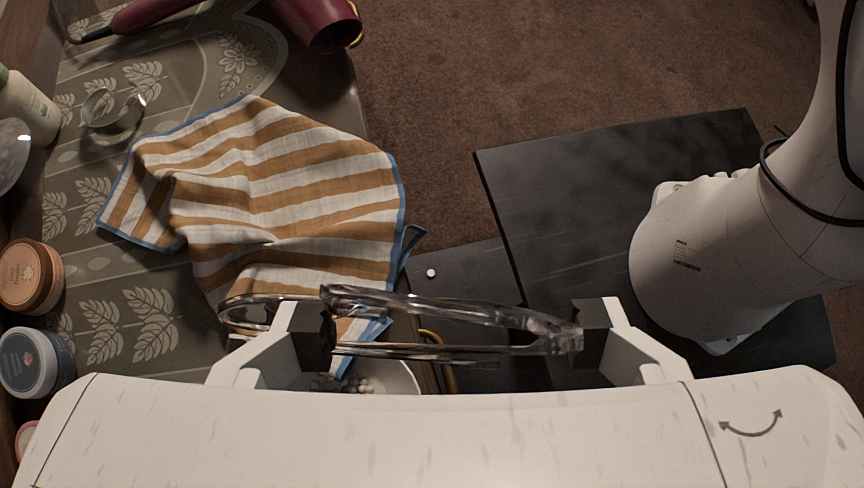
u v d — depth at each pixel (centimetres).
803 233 22.9
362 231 35.1
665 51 130.6
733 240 29.9
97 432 9.5
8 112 32.4
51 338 32.6
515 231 45.0
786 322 42.9
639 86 126.6
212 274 34.7
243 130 39.8
